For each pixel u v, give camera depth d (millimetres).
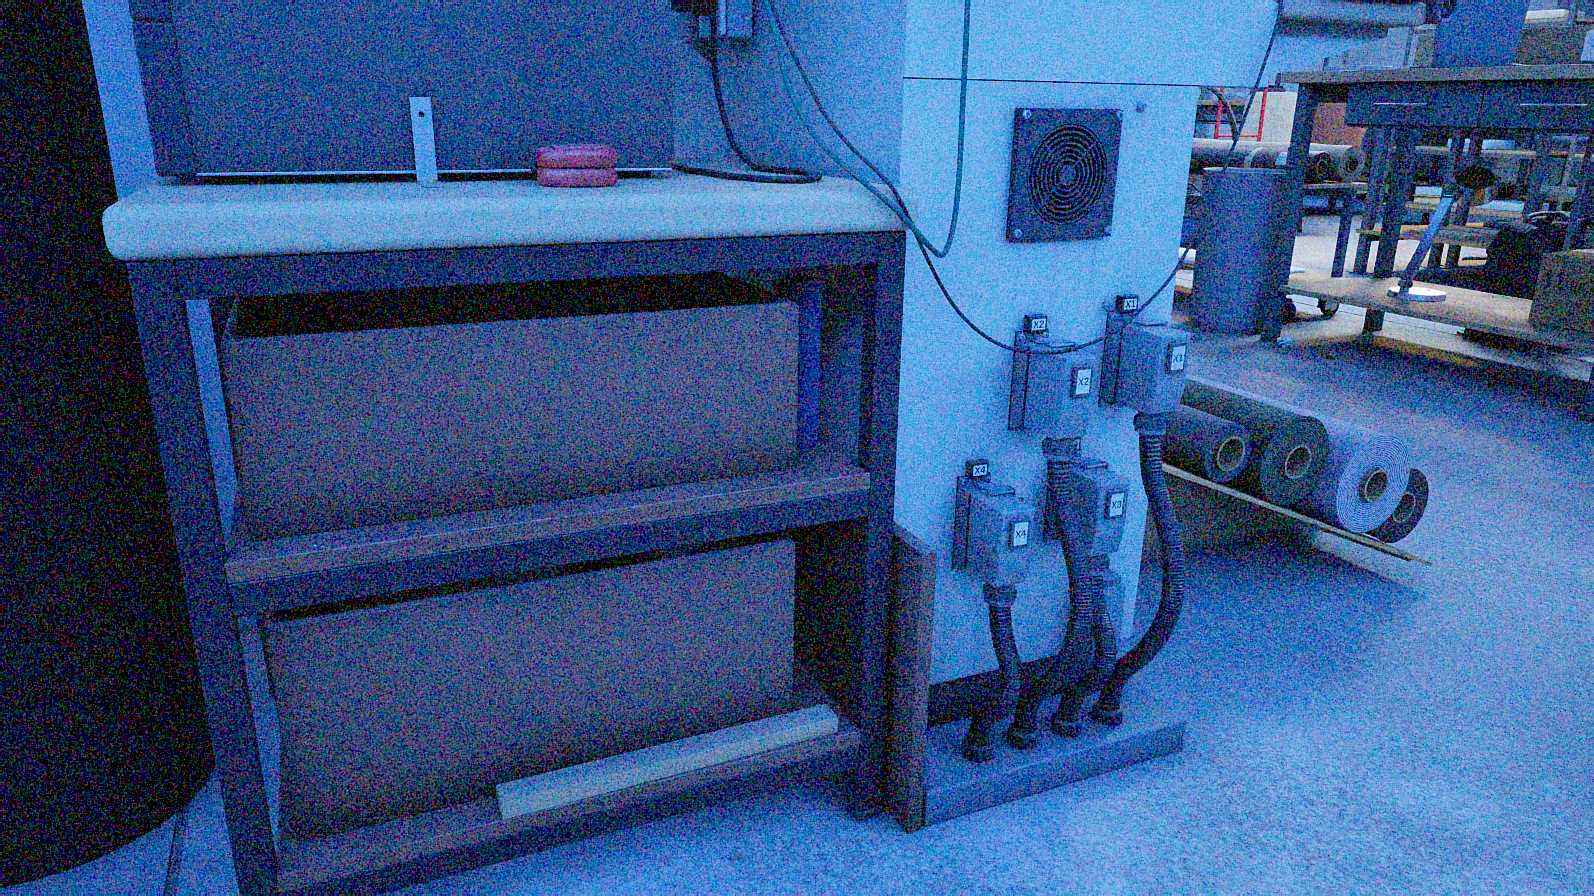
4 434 976
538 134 999
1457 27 3045
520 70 977
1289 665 1541
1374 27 1321
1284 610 1710
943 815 1189
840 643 1277
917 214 992
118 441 1076
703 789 1088
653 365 976
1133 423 1224
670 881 1095
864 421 1061
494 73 968
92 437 1045
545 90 991
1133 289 1238
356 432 884
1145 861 1134
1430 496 2230
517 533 926
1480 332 3736
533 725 1031
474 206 826
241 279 781
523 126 992
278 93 902
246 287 784
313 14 897
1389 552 1785
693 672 1089
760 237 941
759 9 1341
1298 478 1652
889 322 1021
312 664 924
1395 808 1227
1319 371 3294
